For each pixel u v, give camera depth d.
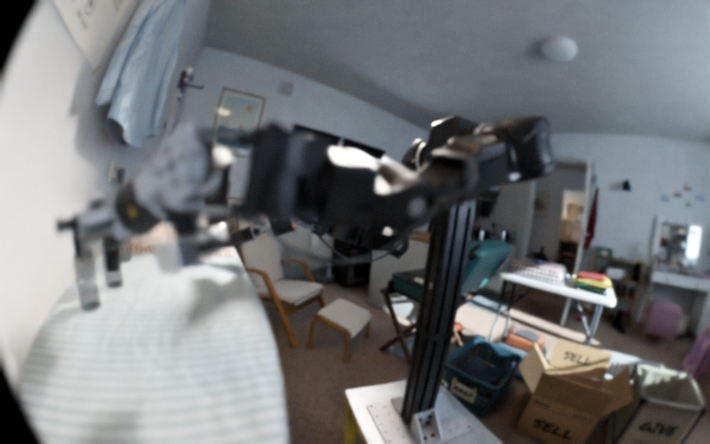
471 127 0.432
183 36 0.807
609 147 2.524
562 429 0.716
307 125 2.625
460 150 0.290
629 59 1.123
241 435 0.102
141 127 0.499
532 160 0.311
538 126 0.293
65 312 0.080
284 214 0.189
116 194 0.118
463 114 3.160
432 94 2.700
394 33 1.625
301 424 0.805
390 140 3.606
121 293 0.185
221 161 0.169
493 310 2.588
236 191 2.150
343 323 1.426
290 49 1.855
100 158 0.343
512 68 1.838
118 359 0.096
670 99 1.257
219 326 0.224
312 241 2.742
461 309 2.569
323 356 1.400
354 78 2.477
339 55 1.999
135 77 0.316
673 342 1.428
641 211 2.222
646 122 1.832
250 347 0.208
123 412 0.057
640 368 0.727
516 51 1.580
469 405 1.036
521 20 1.214
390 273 2.299
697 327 1.279
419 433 0.442
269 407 0.139
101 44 0.164
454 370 1.103
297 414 0.860
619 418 0.649
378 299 2.373
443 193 0.269
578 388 0.698
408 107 3.202
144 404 0.078
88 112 0.221
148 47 0.318
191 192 0.138
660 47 0.826
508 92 2.297
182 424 0.084
